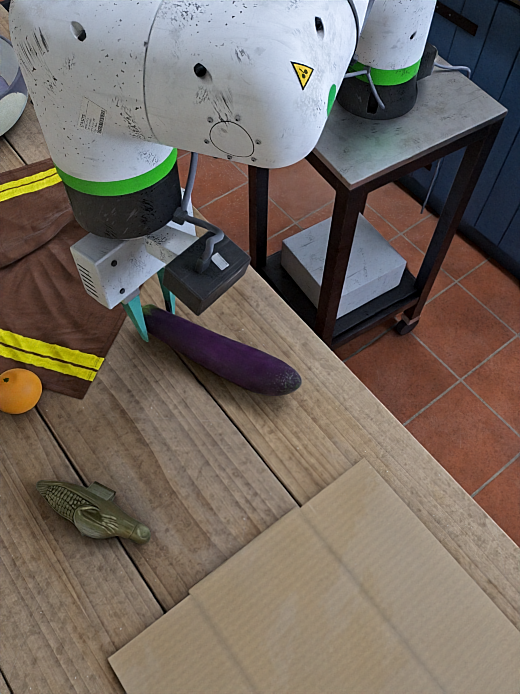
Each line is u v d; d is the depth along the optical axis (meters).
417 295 1.598
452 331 1.785
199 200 2.050
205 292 0.509
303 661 0.533
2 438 0.648
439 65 1.156
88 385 0.680
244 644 0.540
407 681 0.526
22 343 0.708
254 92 0.359
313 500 0.608
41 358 0.697
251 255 1.599
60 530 0.598
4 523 0.601
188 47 0.363
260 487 0.622
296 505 0.613
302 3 0.370
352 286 1.471
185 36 0.363
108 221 0.502
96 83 0.389
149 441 0.647
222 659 0.534
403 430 0.656
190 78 0.368
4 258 0.754
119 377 0.687
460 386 1.691
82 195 0.486
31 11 0.386
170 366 0.695
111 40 0.375
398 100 1.067
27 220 0.807
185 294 0.519
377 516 0.600
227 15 0.362
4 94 0.823
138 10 0.372
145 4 0.372
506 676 0.528
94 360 0.697
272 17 0.360
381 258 1.517
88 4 0.378
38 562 0.582
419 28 0.959
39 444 0.644
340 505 0.606
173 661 0.533
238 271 0.530
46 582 0.573
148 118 0.396
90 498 0.585
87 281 0.572
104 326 0.721
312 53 0.368
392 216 2.019
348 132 1.070
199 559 0.585
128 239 0.546
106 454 0.639
